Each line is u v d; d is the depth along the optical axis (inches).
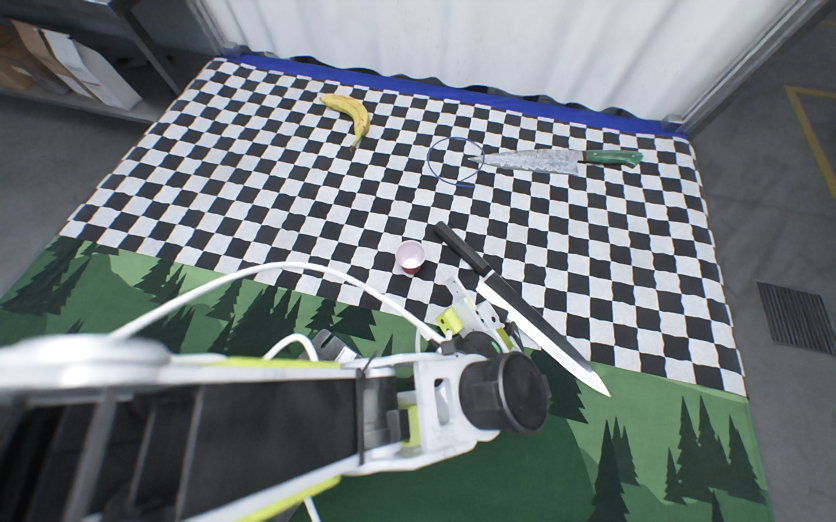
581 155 24.78
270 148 25.11
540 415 9.25
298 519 14.66
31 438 5.24
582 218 22.64
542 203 23.18
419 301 19.52
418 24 25.35
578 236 21.94
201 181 23.45
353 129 26.28
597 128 26.95
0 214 57.12
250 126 26.19
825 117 74.03
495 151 25.47
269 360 6.51
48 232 55.63
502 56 26.70
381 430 8.96
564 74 26.59
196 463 4.82
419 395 9.24
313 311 19.21
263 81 28.87
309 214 22.31
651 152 25.62
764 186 63.94
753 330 50.17
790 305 52.25
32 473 5.81
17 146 64.66
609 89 26.12
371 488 15.25
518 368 9.53
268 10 26.97
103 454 5.89
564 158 24.73
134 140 66.10
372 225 22.00
